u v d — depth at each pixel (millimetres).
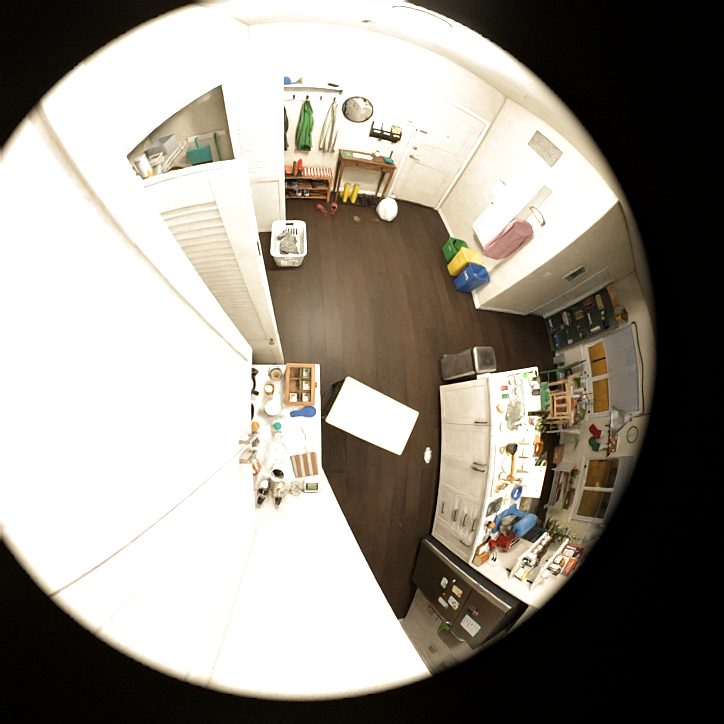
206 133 1283
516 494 985
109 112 166
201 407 353
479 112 955
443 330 2396
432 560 1252
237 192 332
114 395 146
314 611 238
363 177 2646
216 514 336
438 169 2190
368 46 596
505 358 2337
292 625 189
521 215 1276
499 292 2019
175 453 243
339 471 1955
